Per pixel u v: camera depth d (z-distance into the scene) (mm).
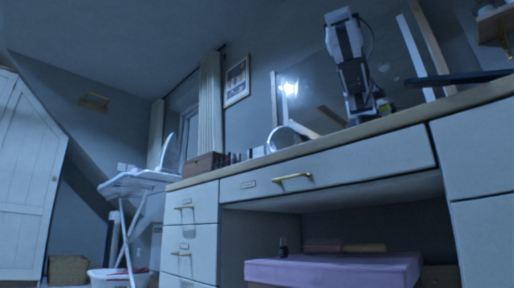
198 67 2239
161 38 1958
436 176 404
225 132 1779
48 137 2060
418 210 796
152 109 2775
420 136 414
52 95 2110
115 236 2426
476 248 313
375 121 480
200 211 861
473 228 323
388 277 408
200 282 776
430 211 767
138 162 2611
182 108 2794
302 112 1210
